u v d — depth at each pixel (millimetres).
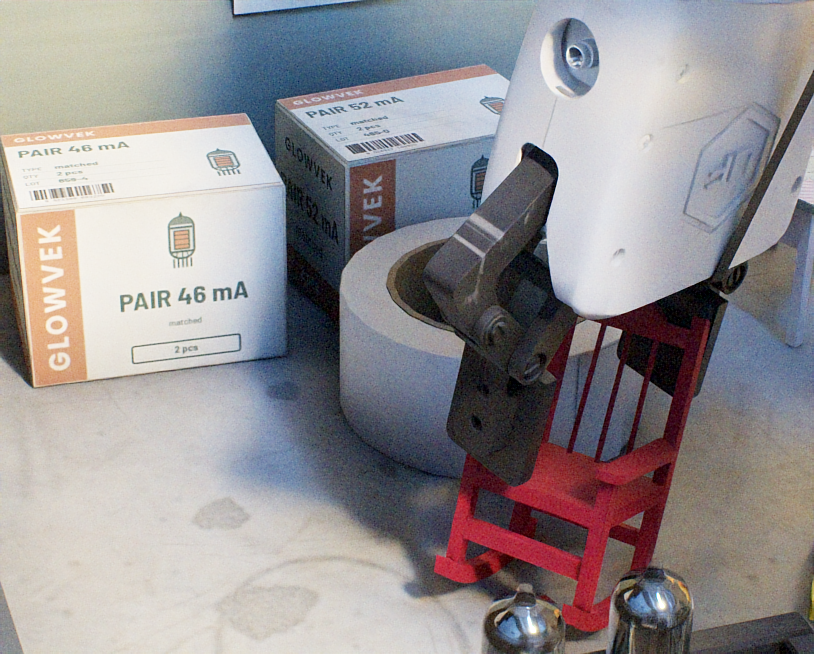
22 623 608
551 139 513
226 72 816
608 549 649
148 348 737
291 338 770
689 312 611
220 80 817
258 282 737
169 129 762
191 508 665
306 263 795
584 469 617
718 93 510
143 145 748
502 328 530
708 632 543
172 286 727
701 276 558
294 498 672
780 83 531
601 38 494
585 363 666
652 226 523
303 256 797
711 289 613
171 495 672
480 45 855
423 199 761
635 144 500
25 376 740
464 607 619
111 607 616
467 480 600
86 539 648
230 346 747
